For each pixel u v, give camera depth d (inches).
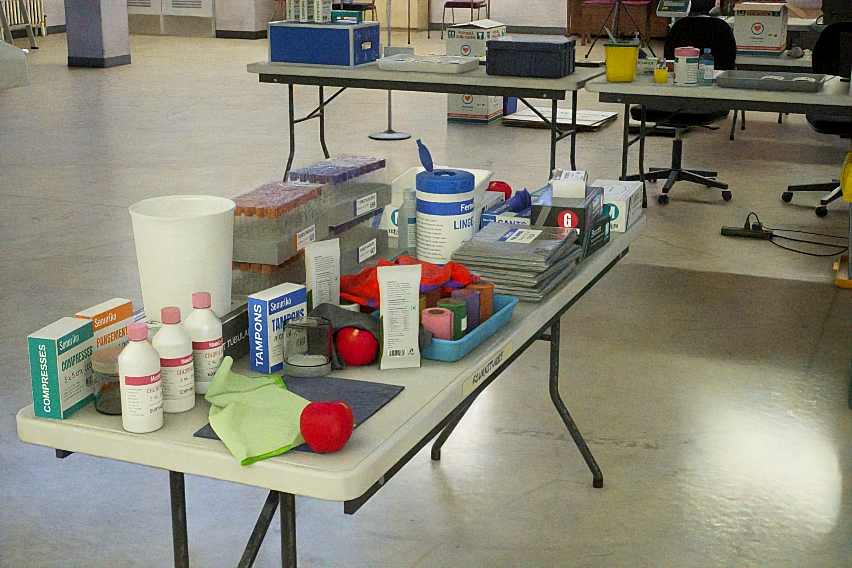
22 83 308.72
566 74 248.84
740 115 395.02
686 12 363.88
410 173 130.48
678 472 141.72
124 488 137.30
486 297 96.82
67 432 78.31
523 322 98.61
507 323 98.11
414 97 431.41
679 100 235.63
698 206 271.29
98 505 133.33
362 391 83.56
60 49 579.48
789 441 150.18
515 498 135.27
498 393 164.92
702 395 164.48
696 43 283.09
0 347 181.72
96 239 242.09
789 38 377.99
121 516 130.92
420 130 365.54
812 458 145.50
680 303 203.44
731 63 279.72
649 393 165.10
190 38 632.68
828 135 359.59
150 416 76.90
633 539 126.47
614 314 197.72
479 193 126.00
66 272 219.78
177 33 643.63
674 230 250.56
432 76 251.64
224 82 468.08
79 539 126.08
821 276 218.95
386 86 257.43
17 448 147.46
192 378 80.48
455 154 329.15
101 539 126.10
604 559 122.53
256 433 76.36
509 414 158.00
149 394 76.52
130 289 209.97
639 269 222.88
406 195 116.32
